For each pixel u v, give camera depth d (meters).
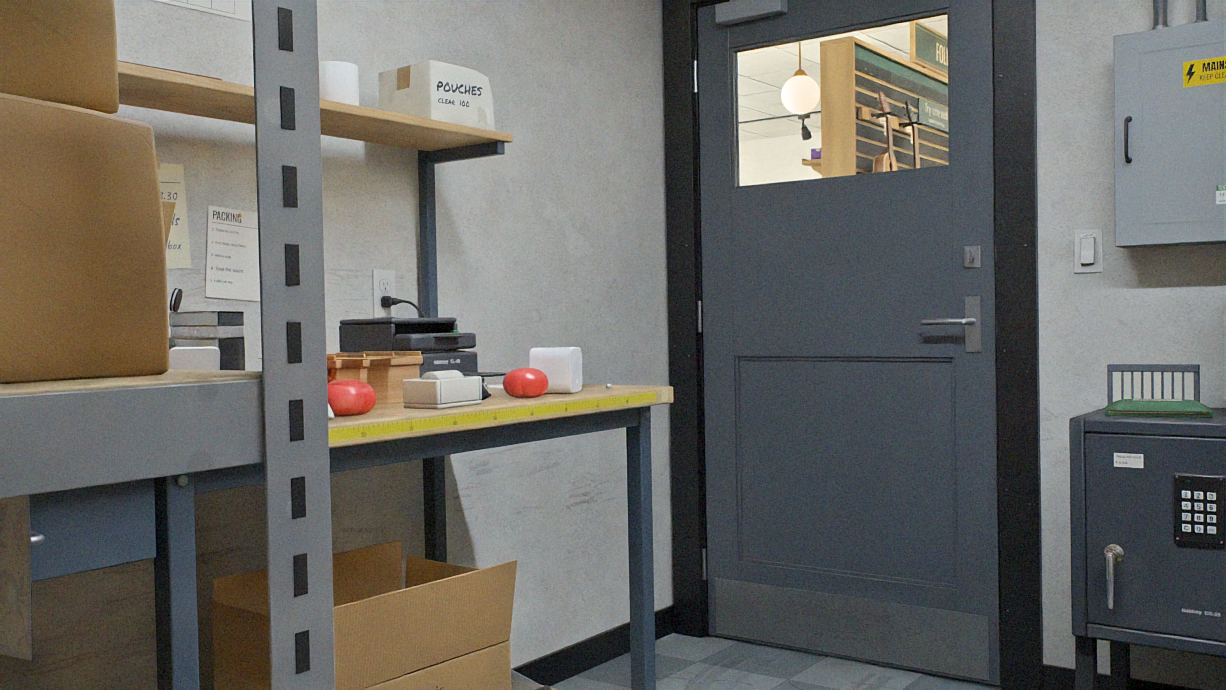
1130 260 2.875
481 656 2.109
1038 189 3.004
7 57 0.517
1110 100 2.891
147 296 0.554
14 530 0.765
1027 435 3.018
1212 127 2.641
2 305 0.496
